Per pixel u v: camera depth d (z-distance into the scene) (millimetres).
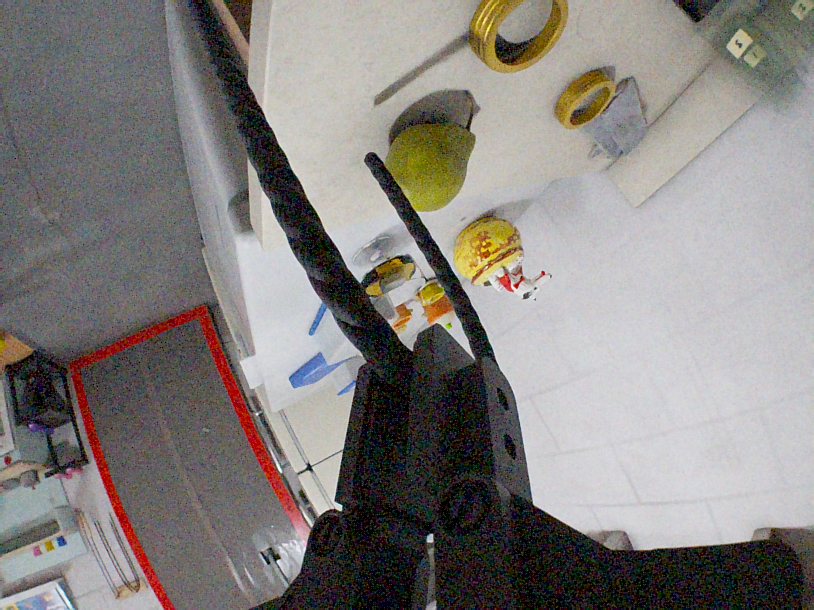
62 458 1342
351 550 60
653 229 558
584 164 502
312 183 256
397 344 82
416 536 71
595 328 753
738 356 483
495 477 56
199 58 403
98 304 1318
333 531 64
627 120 383
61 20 395
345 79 182
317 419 1320
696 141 419
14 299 920
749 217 400
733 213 421
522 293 583
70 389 1495
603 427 821
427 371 74
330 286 79
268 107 173
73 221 896
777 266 383
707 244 480
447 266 188
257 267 372
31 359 1187
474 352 161
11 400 1109
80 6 401
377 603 66
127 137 802
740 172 386
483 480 51
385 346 80
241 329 881
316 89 179
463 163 250
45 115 554
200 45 416
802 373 379
